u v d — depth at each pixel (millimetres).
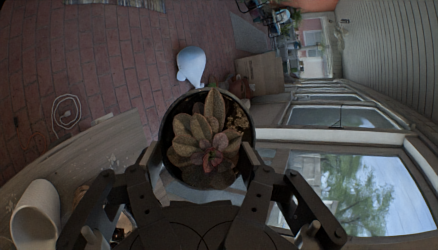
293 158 1043
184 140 108
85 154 189
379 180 573
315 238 59
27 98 286
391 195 451
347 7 2281
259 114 1850
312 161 950
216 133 112
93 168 203
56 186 135
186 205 68
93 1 504
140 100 1022
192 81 1429
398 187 457
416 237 193
